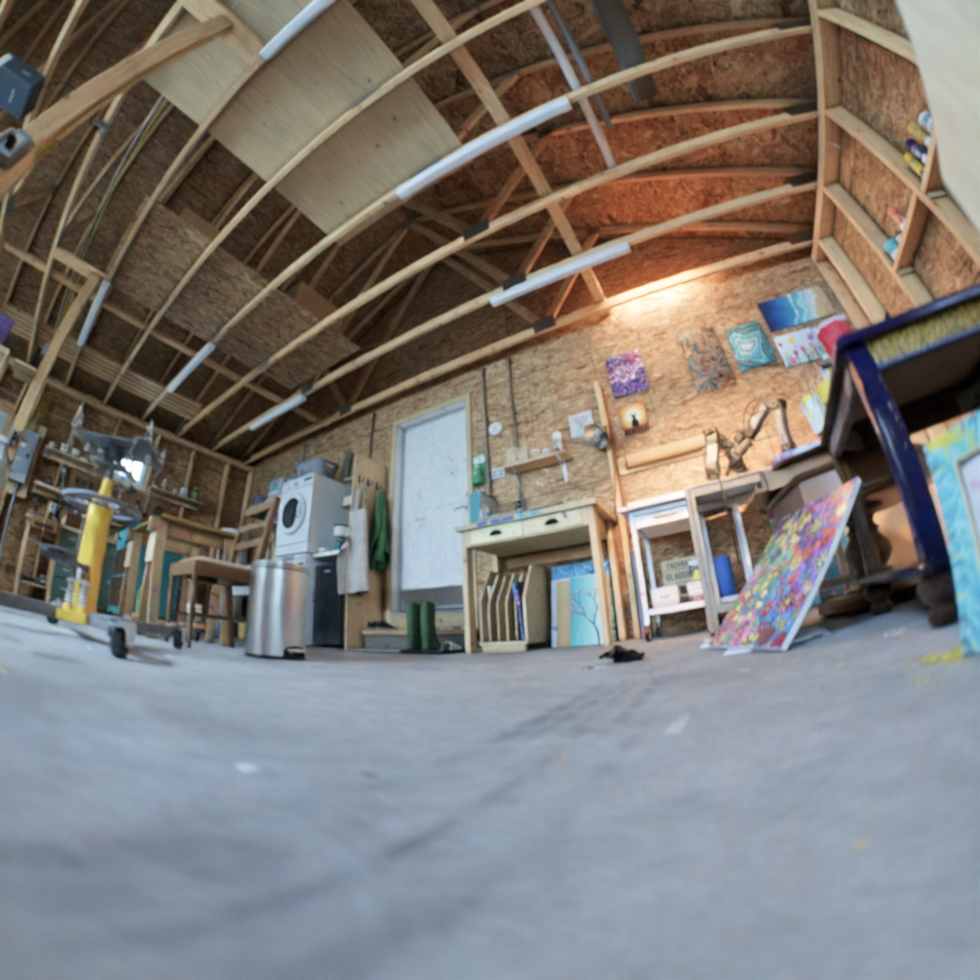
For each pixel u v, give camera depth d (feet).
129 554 7.027
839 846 0.298
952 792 0.255
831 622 3.165
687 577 7.818
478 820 0.660
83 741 0.631
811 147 6.534
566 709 1.811
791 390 8.383
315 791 0.760
